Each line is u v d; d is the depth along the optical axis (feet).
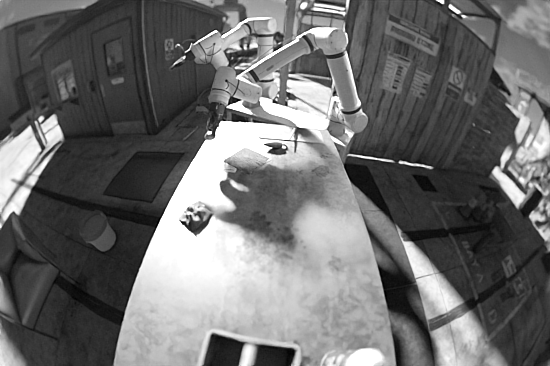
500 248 4.546
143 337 1.006
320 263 1.836
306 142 3.731
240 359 1.054
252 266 1.758
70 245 3.574
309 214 2.339
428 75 5.685
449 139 7.642
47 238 3.308
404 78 6.015
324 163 3.224
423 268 4.438
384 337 1.191
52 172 5.868
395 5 4.045
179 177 6.716
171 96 10.035
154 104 8.428
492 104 5.829
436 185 7.875
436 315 3.190
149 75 7.308
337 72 3.102
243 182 2.683
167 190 6.139
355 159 8.738
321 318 1.390
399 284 4.110
